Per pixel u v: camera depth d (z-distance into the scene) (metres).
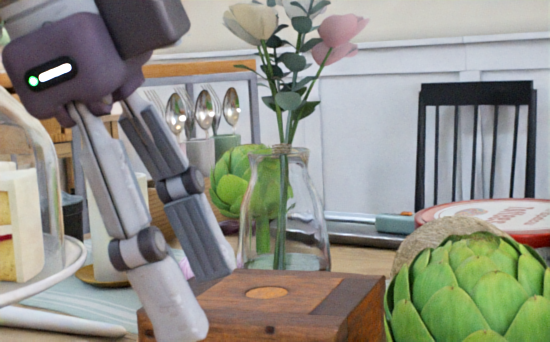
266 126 3.349
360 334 0.572
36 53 0.272
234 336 0.545
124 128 0.326
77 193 2.321
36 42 0.272
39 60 0.273
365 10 3.012
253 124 2.566
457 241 0.503
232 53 3.363
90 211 0.968
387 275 0.952
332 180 3.195
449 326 0.464
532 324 0.458
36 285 0.535
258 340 0.539
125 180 0.286
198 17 3.490
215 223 0.343
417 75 2.919
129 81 0.294
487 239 0.499
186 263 0.885
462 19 2.796
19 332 0.820
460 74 2.811
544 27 2.636
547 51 2.625
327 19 0.838
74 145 2.304
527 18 2.665
